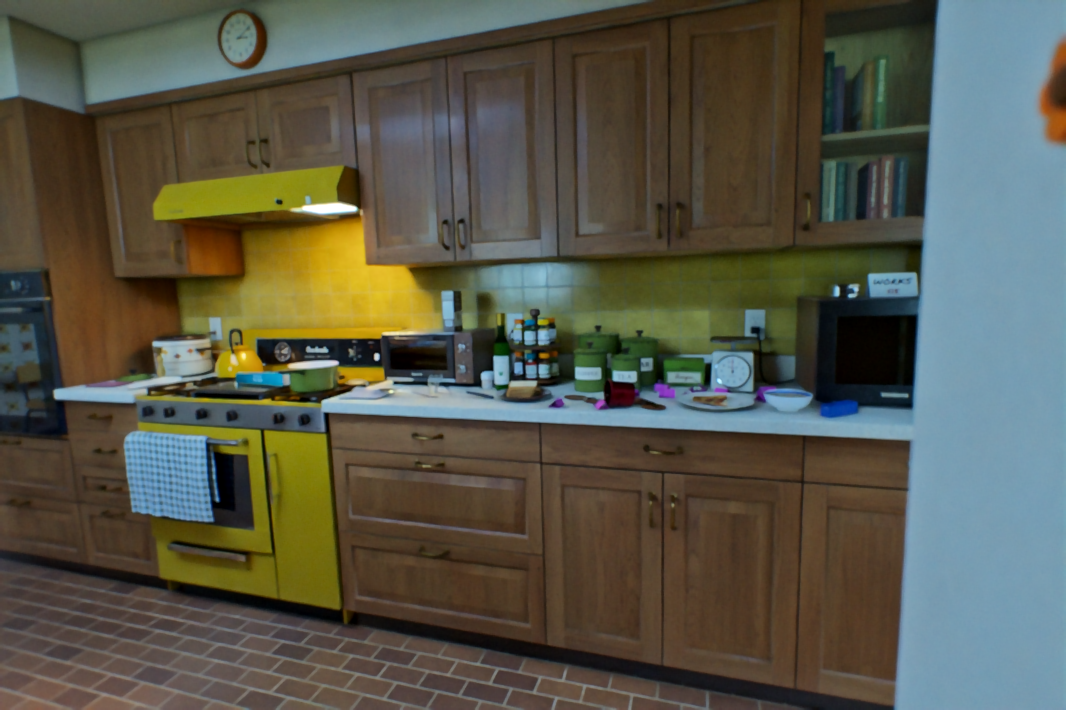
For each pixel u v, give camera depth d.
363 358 2.487
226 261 2.615
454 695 1.729
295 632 2.077
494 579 1.833
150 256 2.482
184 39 2.231
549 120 1.857
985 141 0.280
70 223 2.378
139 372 2.677
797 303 1.934
